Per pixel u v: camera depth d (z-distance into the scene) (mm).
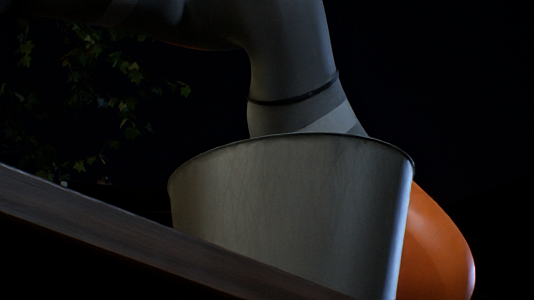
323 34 1772
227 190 1386
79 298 868
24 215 777
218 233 1375
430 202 1818
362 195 1364
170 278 839
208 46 1815
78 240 798
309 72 1763
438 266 1772
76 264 820
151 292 856
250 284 880
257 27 1738
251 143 1392
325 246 1336
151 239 835
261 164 1378
